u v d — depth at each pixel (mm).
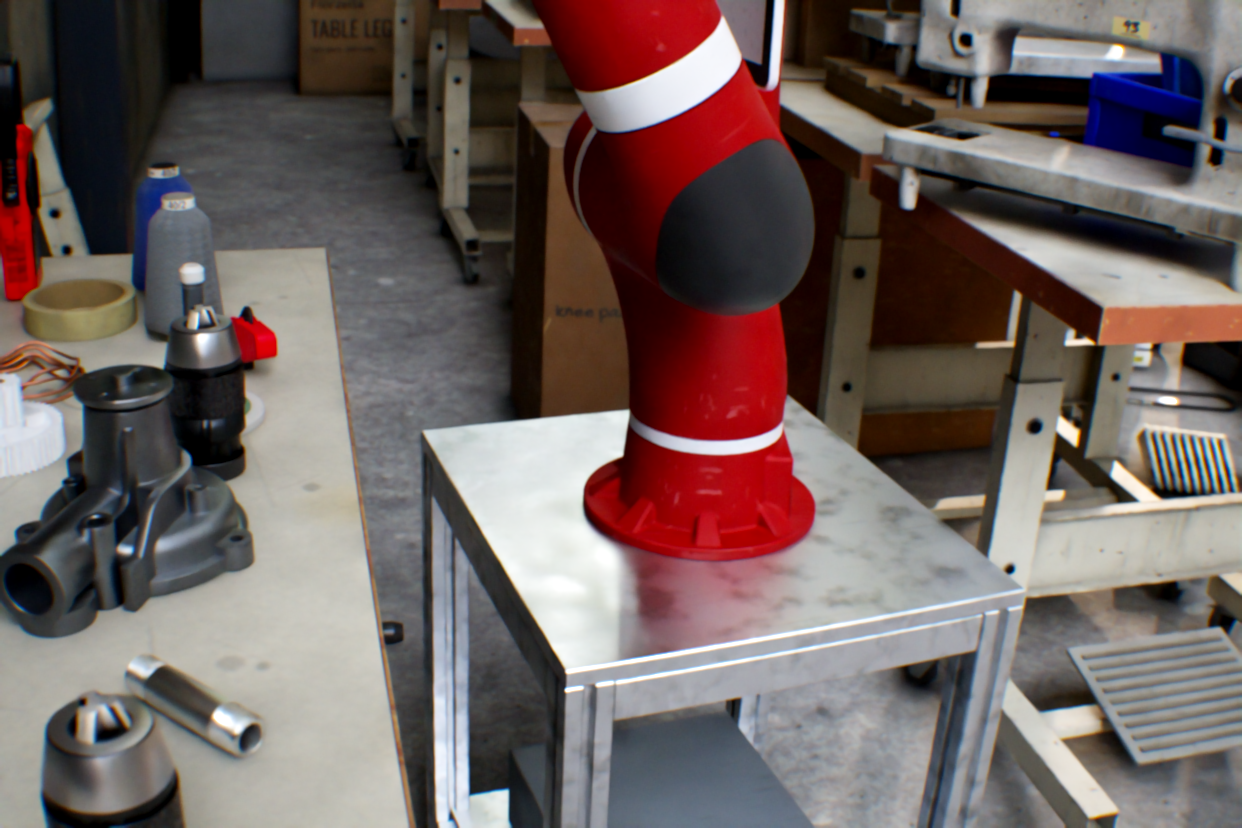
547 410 2677
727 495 1196
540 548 1184
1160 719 1790
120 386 743
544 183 2552
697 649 1049
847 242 2314
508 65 5286
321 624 722
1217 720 1795
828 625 1088
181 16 6440
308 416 973
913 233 2707
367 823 576
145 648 688
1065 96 2133
